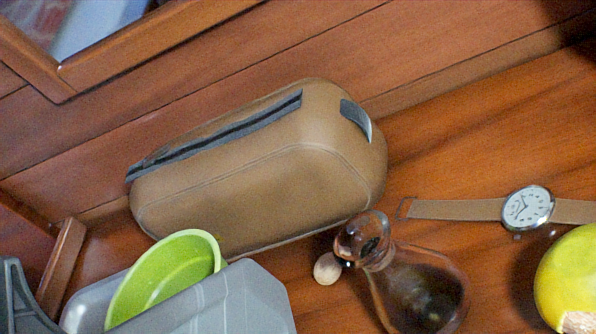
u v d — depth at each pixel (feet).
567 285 1.591
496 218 2.044
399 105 2.555
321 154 2.133
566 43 2.288
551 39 2.283
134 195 2.412
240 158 2.225
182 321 0.391
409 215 2.245
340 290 2.251
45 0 2.367
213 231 2.386
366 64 2.441
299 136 2.129
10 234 3.313
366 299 2.174
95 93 2.697
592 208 1.904
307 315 2.271
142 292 2.259
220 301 0.443
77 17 2.400
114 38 2.419
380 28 2.329
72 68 2.520
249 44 2.440
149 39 2.381
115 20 2.388
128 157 2.938
